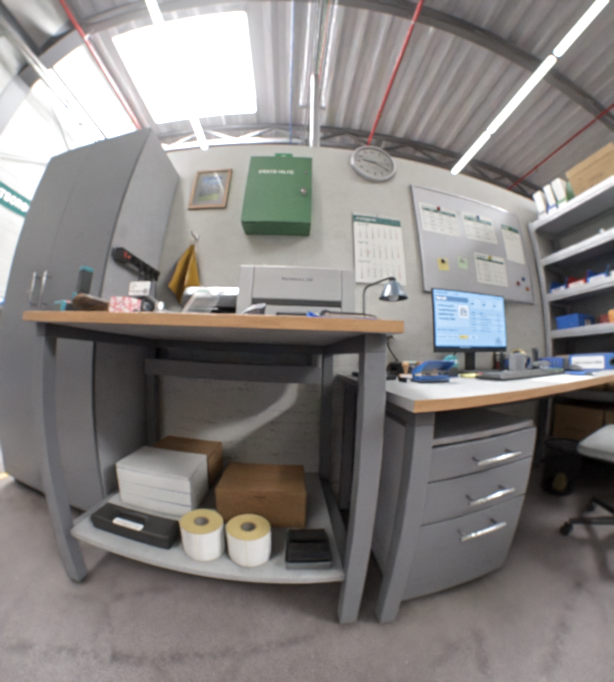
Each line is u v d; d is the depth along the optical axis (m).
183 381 1.186
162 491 0.671
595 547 0.386
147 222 1.065
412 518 0.445
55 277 0.770
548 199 1.240
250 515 0.611
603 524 0.415
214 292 0.884
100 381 0.789
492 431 0.533
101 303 0.528
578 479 0.833
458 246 1.353
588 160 0.793
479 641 0.271
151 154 0.958
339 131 3.687
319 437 1.195
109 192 0.827
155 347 1.114
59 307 0.497
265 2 1.479
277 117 3.532
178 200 1.297
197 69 2.568
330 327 0.468
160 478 0.677
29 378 0.711
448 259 1.336
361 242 1.316
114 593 0.388
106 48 1.582
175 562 0.445
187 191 1.307
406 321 1.289
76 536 0.414
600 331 0.881
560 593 0.302
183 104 3.246
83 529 0.443
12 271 0.754
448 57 1.996
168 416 1.159
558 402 1.302
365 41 2.033
